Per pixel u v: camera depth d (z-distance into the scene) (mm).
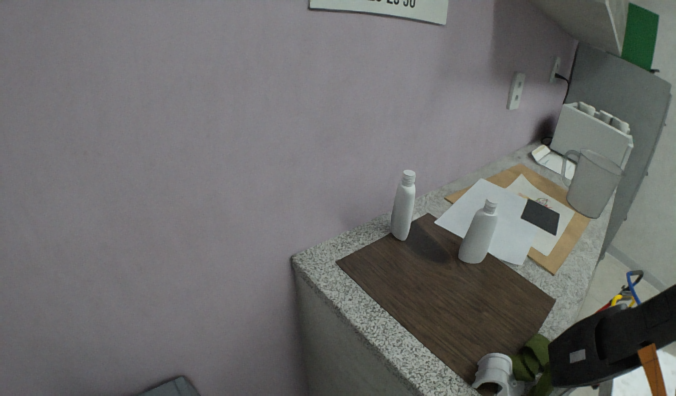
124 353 379
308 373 809
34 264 226
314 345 641
